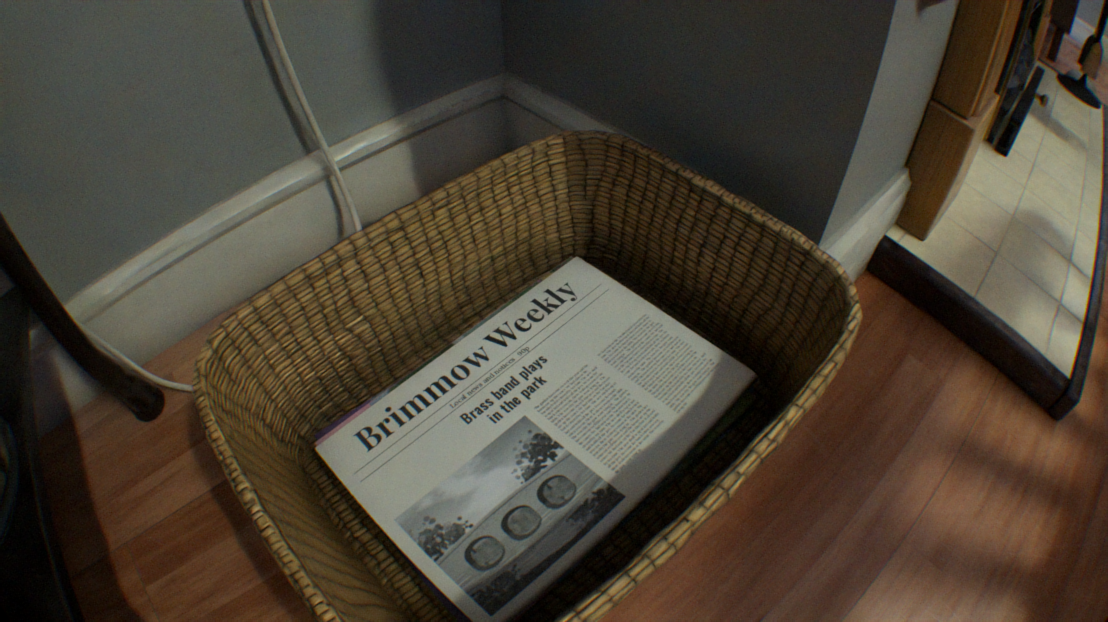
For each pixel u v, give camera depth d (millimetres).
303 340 387
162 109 369
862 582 333
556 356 438
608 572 349
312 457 406
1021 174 610
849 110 321
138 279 421
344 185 512
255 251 503
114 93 328
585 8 453
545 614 329
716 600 337
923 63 353
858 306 331
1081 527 316
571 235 524
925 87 394
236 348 339
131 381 393
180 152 404
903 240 514
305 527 299
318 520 341
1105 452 362
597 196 496
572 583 344
